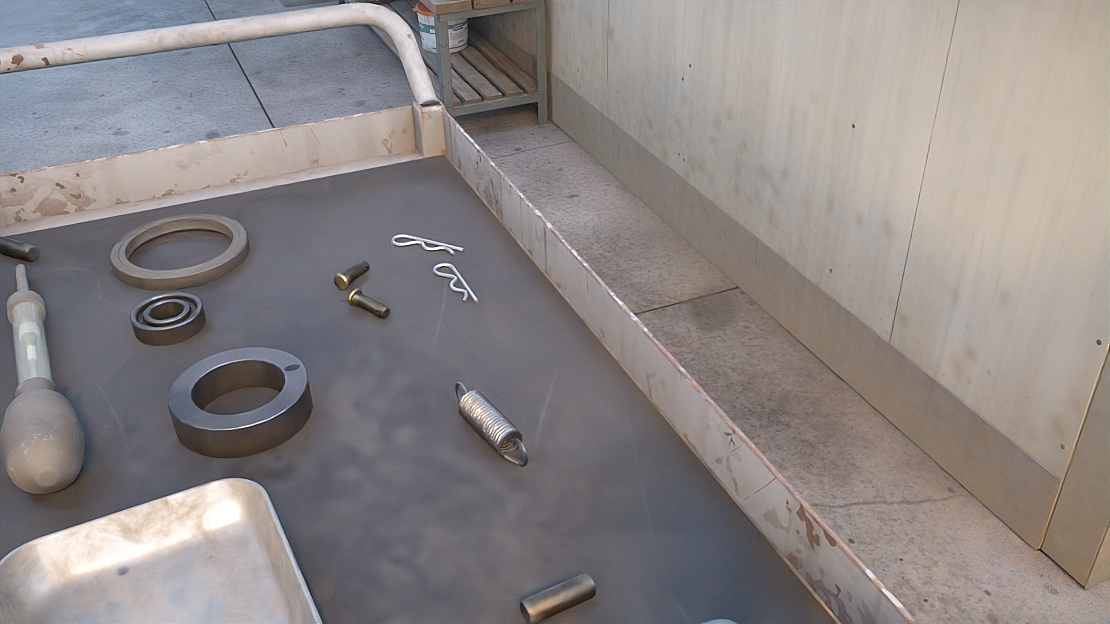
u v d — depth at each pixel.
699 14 2.287
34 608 0.541
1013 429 1.694
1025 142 1.533
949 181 1.696
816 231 2.070
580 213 2.725
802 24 1.957
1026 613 1.607
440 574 0.578
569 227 2.661
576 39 2.924
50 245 0.897
